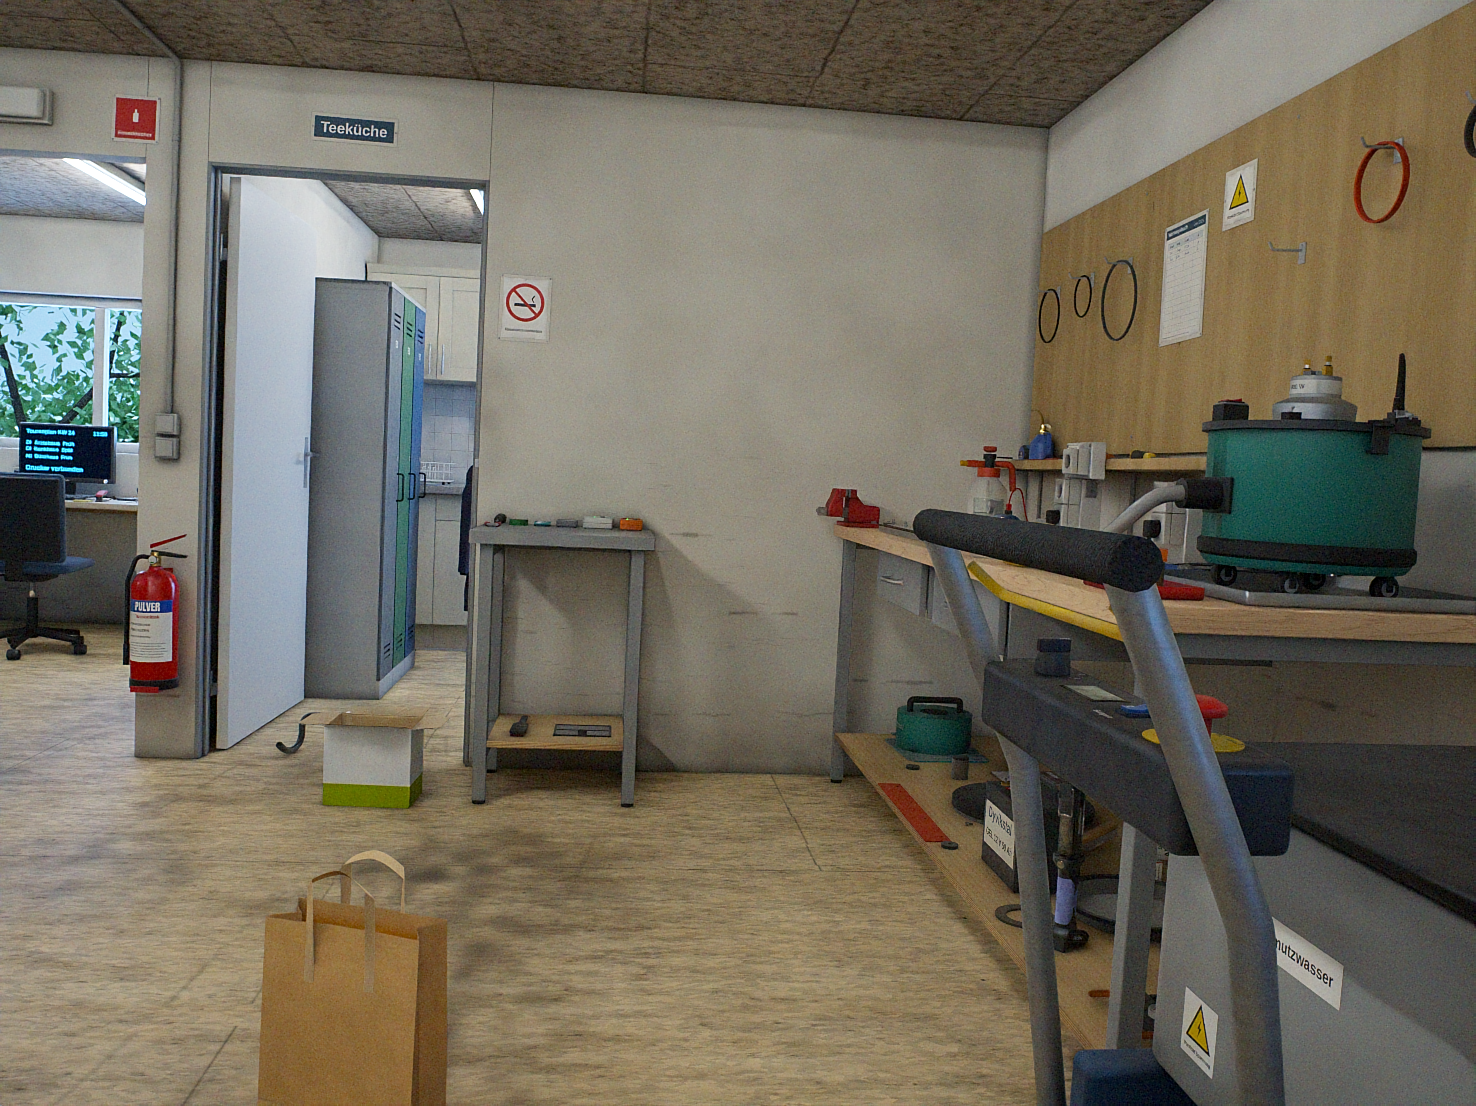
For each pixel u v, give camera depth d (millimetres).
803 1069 2072
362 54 3661
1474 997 722
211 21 3422
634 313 3972
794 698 4123
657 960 2507
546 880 2957
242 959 2395
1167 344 3082
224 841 3114
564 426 3974
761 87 3807
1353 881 848
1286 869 934
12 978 2243
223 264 4137
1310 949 895
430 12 3289
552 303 3941
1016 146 4070
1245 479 1871
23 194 5962
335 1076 1730
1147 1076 1131
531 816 3489
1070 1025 1924
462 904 2766
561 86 3893
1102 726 809
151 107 3760
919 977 2485
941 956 2602
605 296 3958
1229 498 1894
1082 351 3660
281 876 2881
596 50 3537
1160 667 666
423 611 6345
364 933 1726
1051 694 912
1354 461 1786
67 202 6123
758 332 4021
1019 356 4123
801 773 4145
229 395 3968
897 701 4163
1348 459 1786
